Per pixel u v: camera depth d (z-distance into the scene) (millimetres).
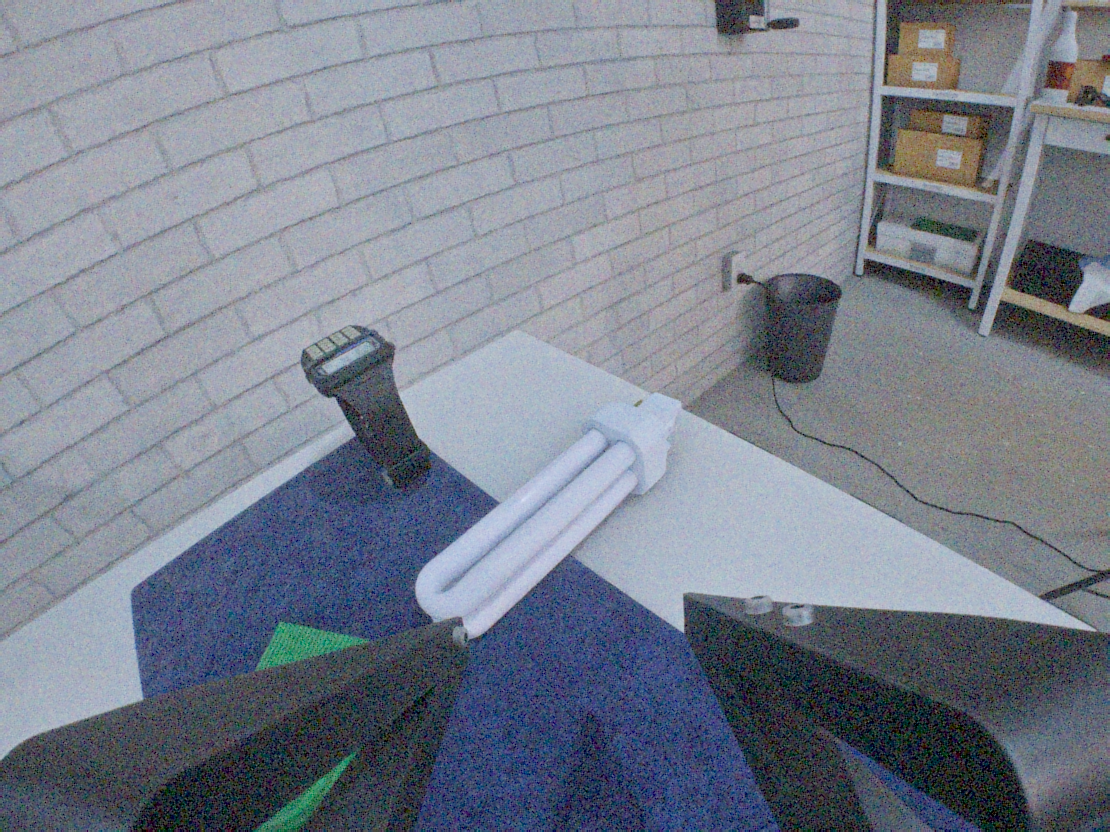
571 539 177
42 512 504
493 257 875
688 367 1460
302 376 728
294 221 623
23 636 177
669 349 1357
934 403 1341
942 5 1406
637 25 836
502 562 153
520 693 141
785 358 1494
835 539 169
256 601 182
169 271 533
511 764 123
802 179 1489
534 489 177
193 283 561
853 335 1713
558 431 249
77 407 504
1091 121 942
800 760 56
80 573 566
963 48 1446
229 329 621
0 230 371
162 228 505
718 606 78
